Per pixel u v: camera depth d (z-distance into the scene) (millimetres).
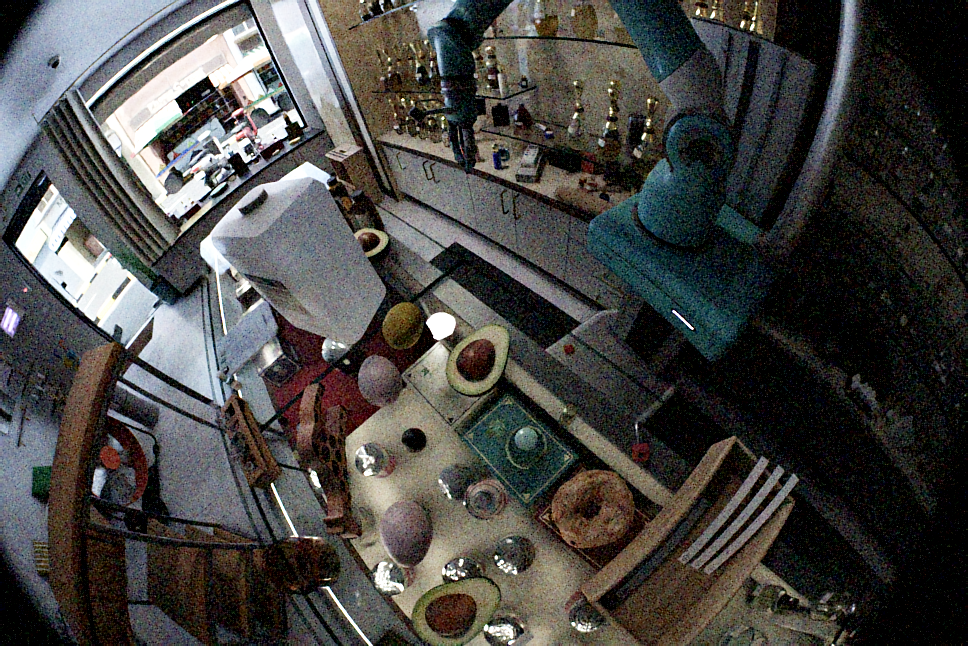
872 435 286
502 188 1295
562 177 1139
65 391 1592
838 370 457
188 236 2089
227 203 2230
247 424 413
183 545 517
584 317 1379
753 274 317
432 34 340
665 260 368
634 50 635
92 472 322
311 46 1459
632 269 406
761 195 334
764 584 126
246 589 658
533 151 1187
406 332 404
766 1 202
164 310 2380
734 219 383
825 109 128
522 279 1588
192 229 2089
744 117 286
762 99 236
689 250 366
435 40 349
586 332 1064
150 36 989
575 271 1290
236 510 1088
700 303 320
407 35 1264
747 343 758
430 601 213
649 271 377
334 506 295
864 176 250
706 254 357
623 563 203
